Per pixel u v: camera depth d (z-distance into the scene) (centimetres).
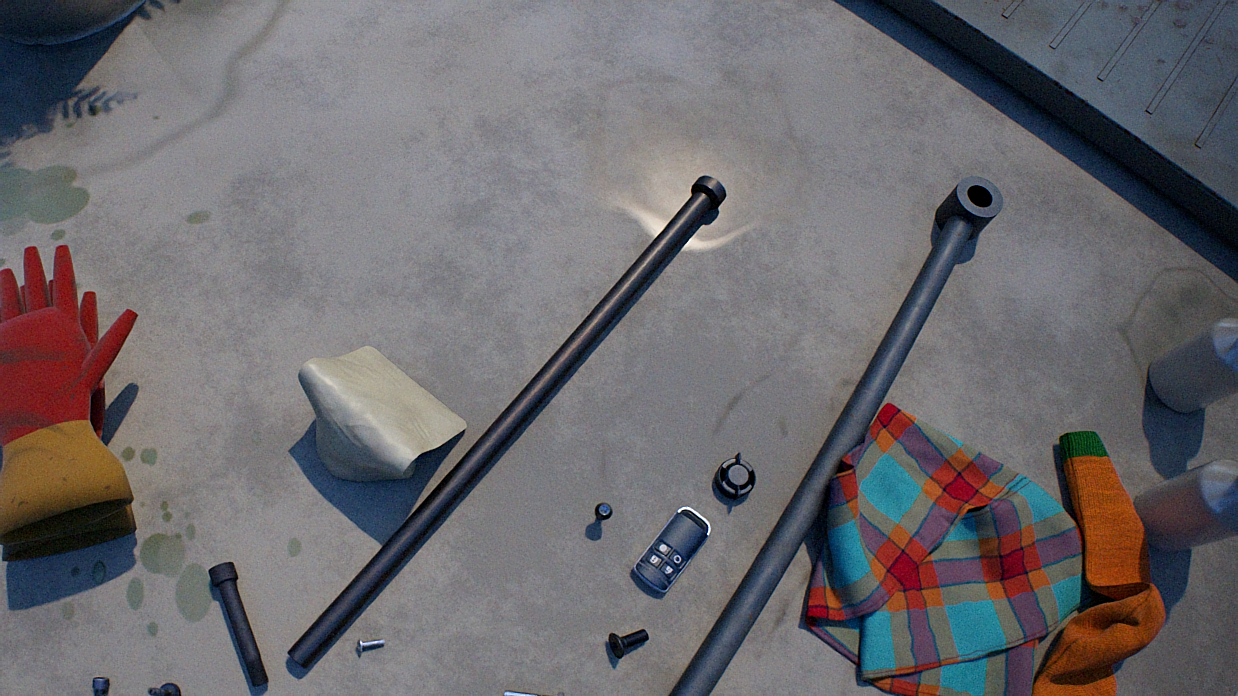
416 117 86.6
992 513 65.7
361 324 78.1
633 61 88.3
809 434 72.3
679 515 69.2
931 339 75.0
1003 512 65.5
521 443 73.3
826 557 67.1
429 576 69.4
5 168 86.9
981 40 83.2
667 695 65.0
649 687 65.3
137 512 72.4
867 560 65.5
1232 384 64.7
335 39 91.1
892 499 68.7
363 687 66.3
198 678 67.1
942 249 74.8
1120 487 66.4
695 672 62.5
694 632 66.7
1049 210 79.6
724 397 73.9
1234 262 76.6
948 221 76.7
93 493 64.4
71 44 93.2
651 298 77.8
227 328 78.6
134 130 87.9
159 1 94.9
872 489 69.3
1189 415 70.9
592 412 74.0
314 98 88.2
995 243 78.5
